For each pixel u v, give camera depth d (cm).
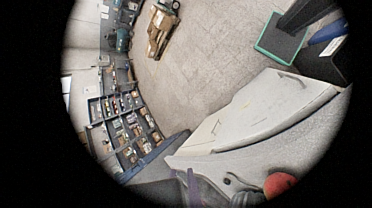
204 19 121.3
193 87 138.6
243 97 63.9
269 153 13.2
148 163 69.2
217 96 117.5
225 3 102.9
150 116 240.8
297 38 50.3
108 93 203.8
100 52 254.1
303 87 19.1
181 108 158.9
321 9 19.3
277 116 20.6
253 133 22.5
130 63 353.6
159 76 192.9
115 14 228.2
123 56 349.5
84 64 175.6
